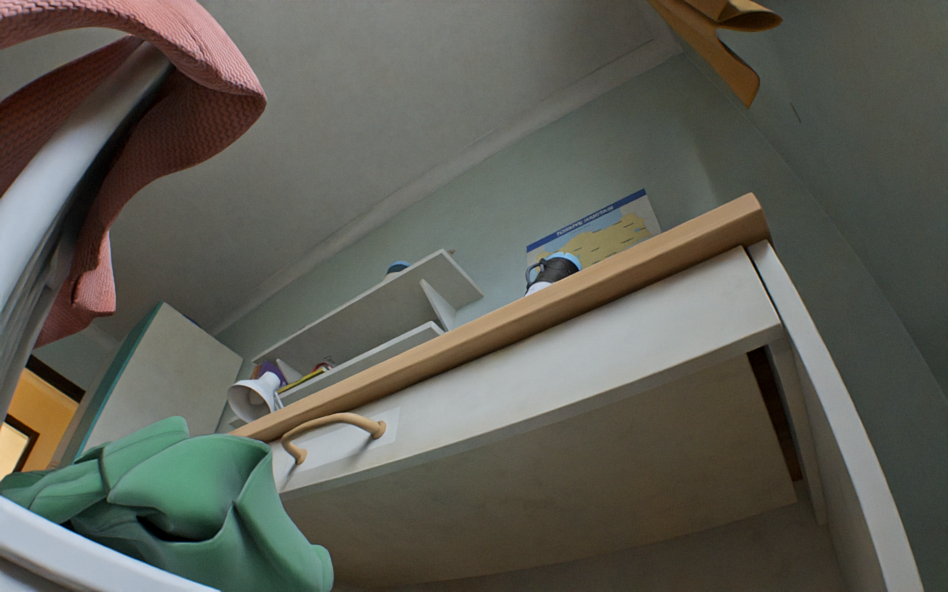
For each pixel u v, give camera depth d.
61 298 0.517
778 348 0.331
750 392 0.381
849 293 0.869
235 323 3.151
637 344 0.365
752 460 0.470
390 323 1.718
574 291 0.410
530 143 2.119
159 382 2.099
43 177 0.197
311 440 0.548
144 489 0.218
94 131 0.234
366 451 0.477
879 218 0.689
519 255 1.639
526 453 0.454
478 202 2.053
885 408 0.705
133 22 0.213
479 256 1.783
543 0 1.818
